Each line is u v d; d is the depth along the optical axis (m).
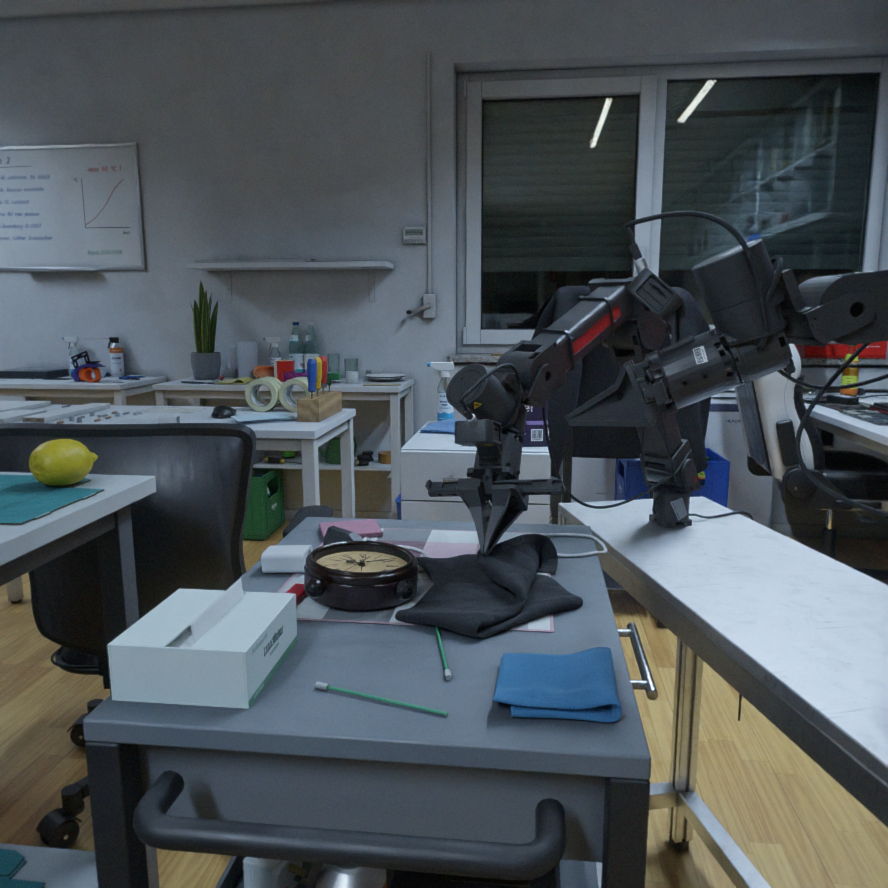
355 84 3.599
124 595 1.192
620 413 0.687
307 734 0.567
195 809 0.624
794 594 0.955
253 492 3.607
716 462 2.921
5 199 3.897
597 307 1.021
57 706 2.119
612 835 0.551
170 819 0.529
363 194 3.683
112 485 1.165
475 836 0.598
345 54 3.581
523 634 0.741
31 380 3.734
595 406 0.695
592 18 3.428
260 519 3.627
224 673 0.599
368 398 3.415
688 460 1.215
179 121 3.728
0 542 0.878
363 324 3.793
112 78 3.731
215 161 3.741
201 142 3.733
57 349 4.011
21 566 0.955
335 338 3.823
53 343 4.008
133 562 1.216
